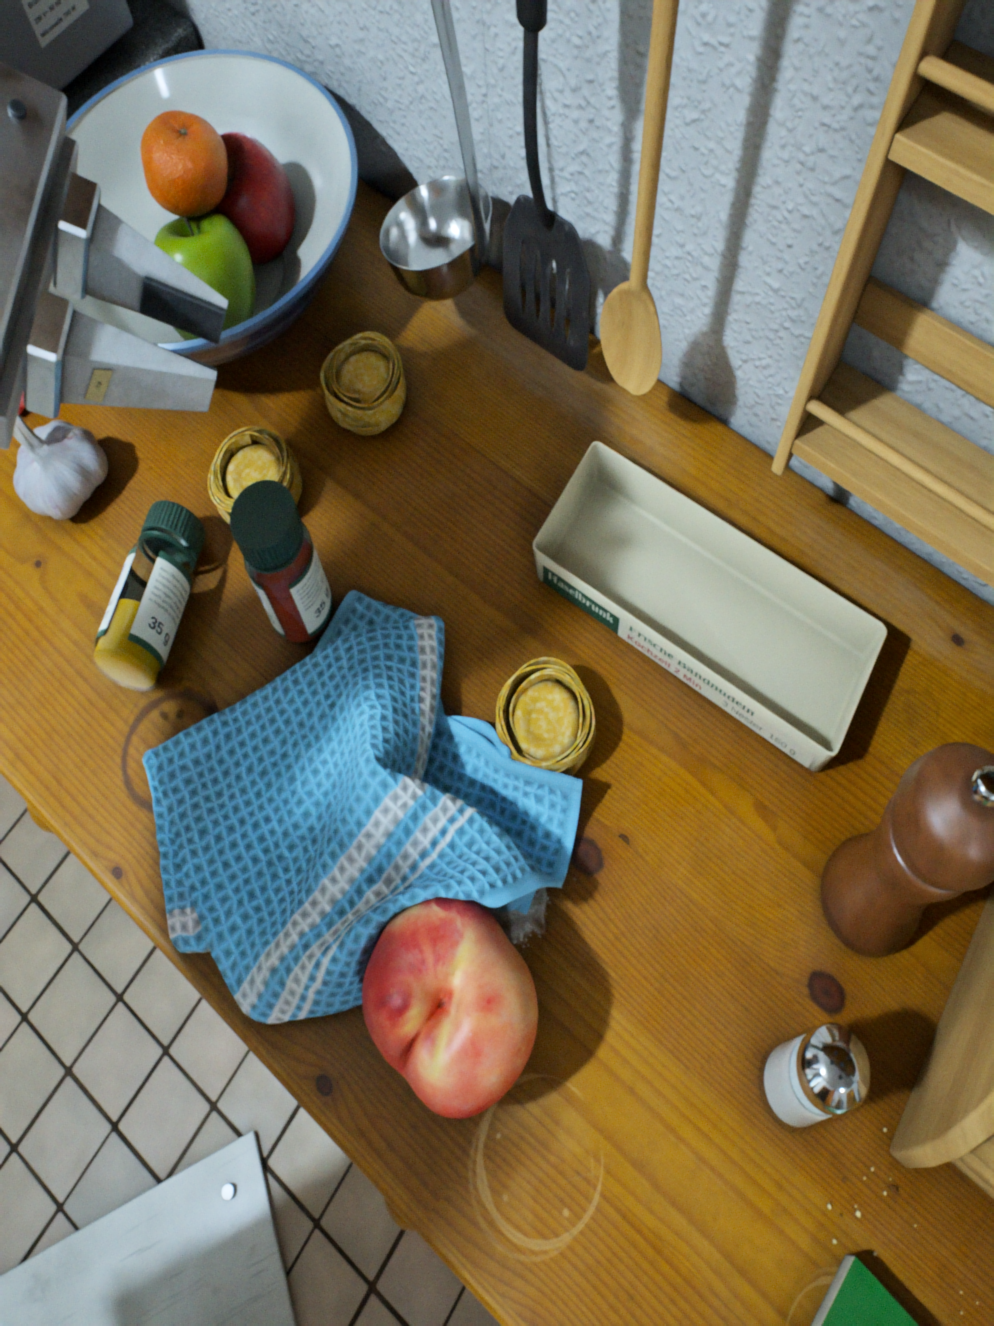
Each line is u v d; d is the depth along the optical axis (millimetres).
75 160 342
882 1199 465
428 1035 431
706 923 519
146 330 658
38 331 302
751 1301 450
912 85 360
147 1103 1291
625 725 564
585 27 517
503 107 599
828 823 539
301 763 536
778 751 556
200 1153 1266
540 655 583
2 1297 1195
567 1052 494
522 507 625
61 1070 1309
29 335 300
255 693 563
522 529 618
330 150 675
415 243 654
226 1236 1216
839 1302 435
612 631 589
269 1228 1219
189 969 514
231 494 608
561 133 580
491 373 669
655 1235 461
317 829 516
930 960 509
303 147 697
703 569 603
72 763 561
